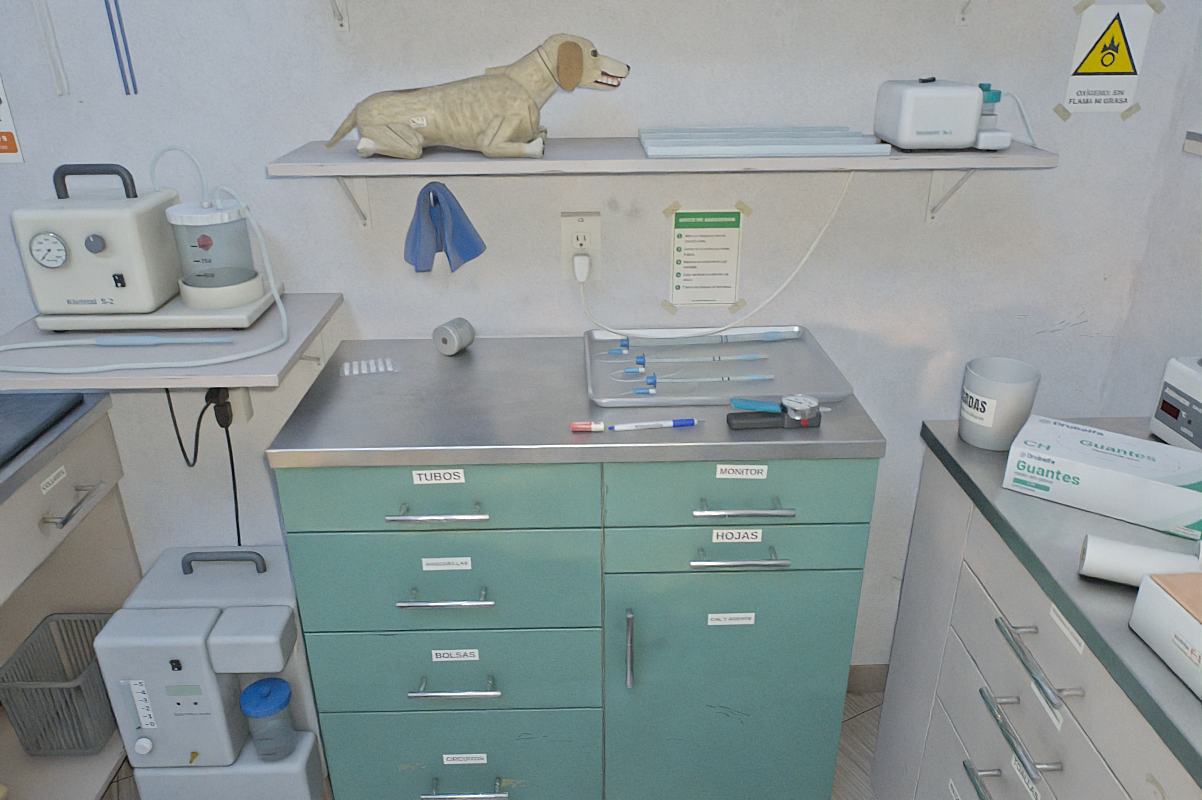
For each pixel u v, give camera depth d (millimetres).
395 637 1424
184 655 1510
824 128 1496
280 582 1644
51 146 1524
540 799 1582
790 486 1318
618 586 1390
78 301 1397
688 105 1513
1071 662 1024
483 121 1318
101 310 1406
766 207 1589
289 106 1503
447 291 1645
